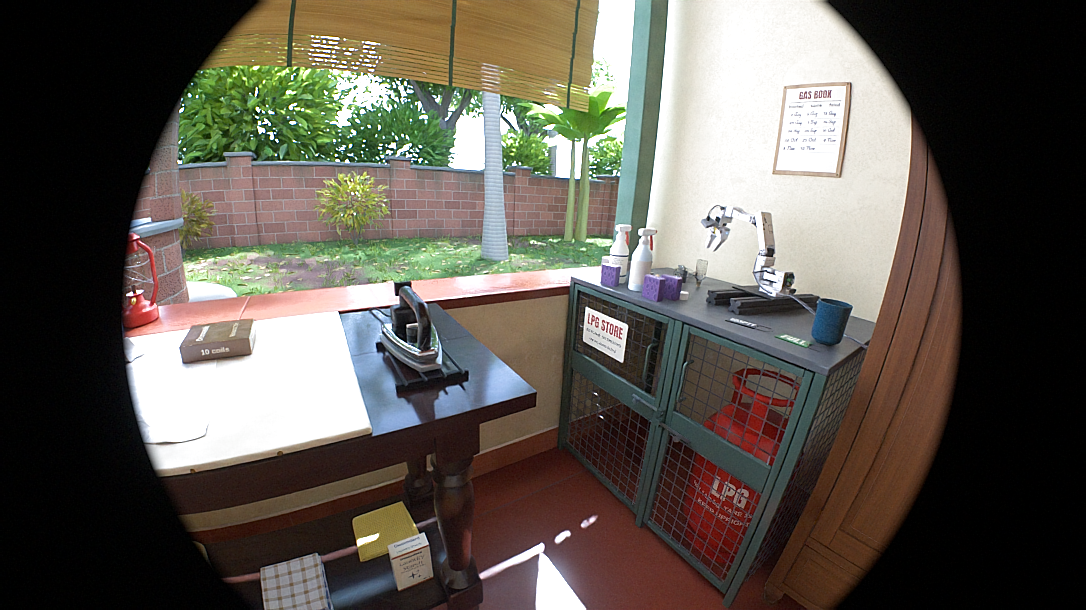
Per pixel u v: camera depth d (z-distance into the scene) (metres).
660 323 1.783
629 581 1.054
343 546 0.900
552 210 10.202
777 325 0.959
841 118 1.039
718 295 1.109
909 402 0.647
